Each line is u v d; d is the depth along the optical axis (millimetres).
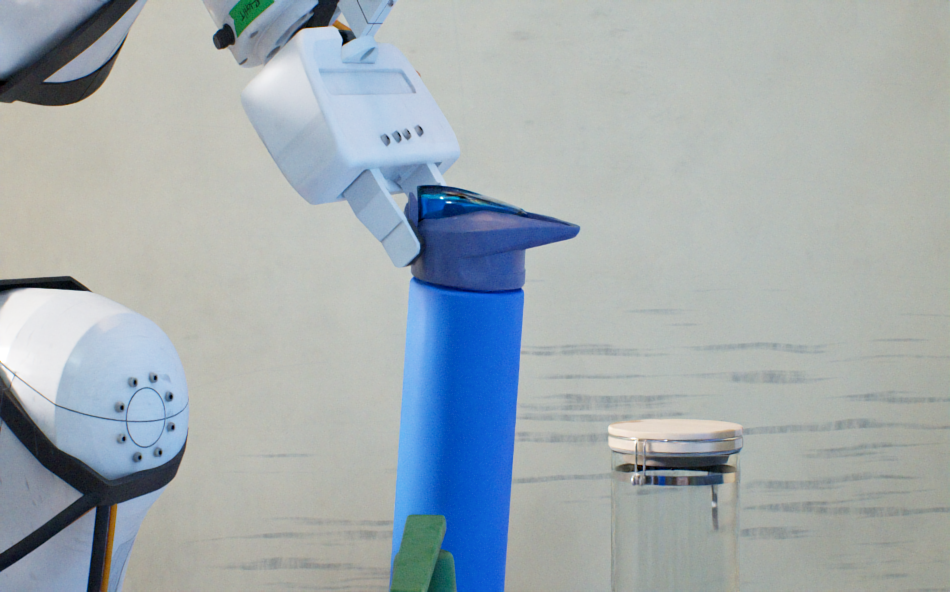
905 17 2070
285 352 1946
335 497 1960
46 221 1896
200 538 1934
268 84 1415
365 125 1447
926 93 2077
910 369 2081
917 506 2087
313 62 1410
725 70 2031
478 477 1461
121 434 1350
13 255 1891
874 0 2063
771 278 2047
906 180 2075
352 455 1963
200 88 1923
